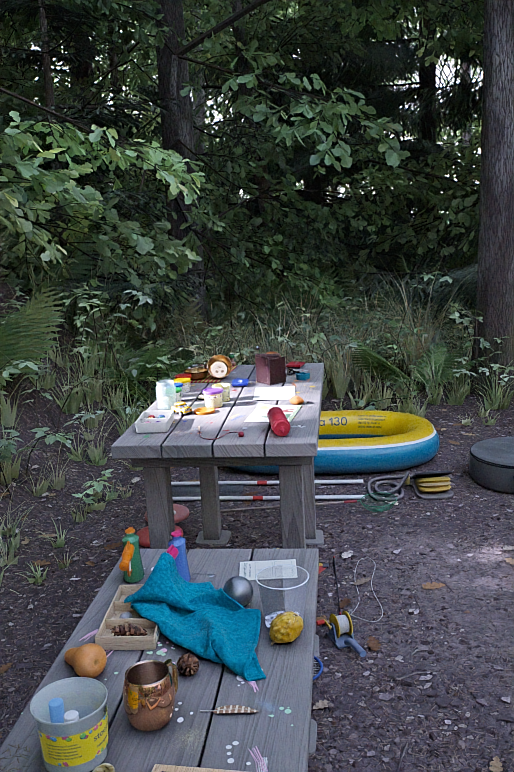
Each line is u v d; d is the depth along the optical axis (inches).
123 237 306.19
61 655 63.27
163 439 87.60
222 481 156.59
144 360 215.67
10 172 179.19
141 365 217.89
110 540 131.73
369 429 178.40
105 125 244.40
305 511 126.92
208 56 363.09
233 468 164.23
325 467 157.36
